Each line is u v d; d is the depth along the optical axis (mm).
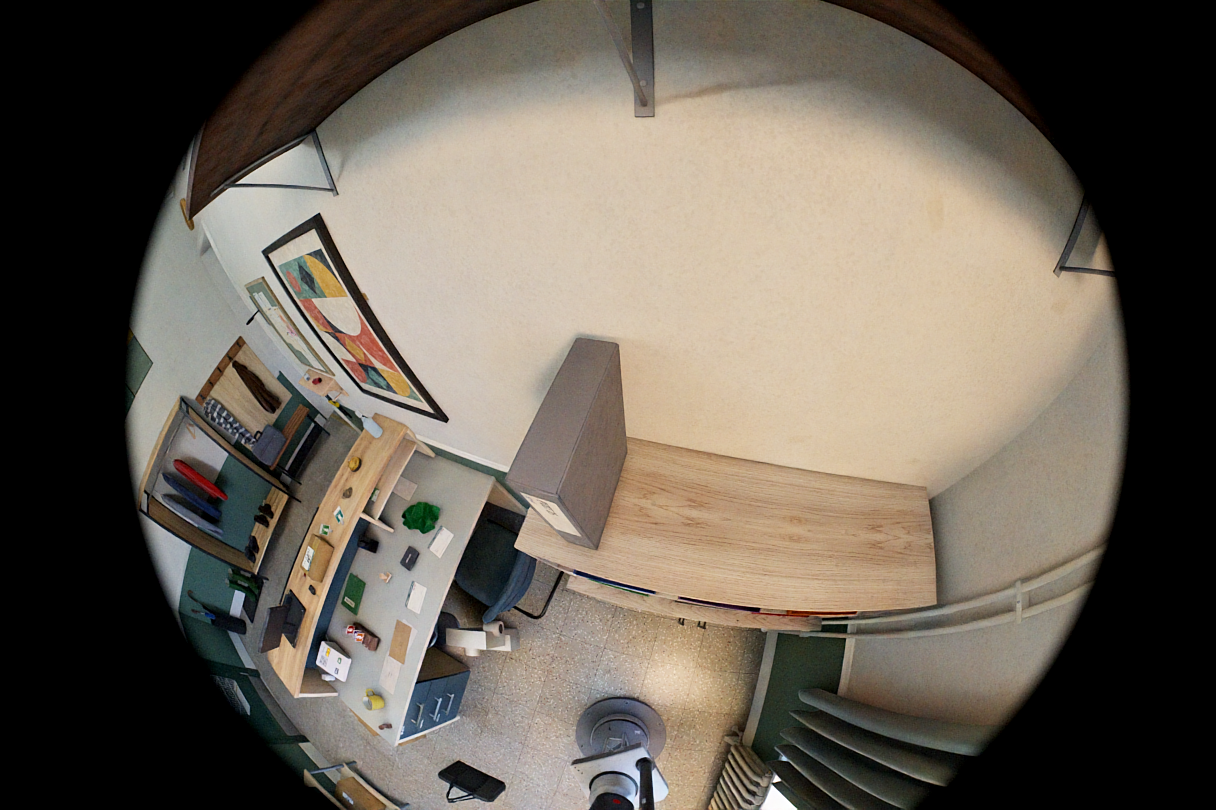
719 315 439
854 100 162
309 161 299
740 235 335
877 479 655
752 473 705
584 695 1340
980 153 117
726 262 370
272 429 1817
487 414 937
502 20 159
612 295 463
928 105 120
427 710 880
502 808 674
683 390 595
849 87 154
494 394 817
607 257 412
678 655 1498
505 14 152
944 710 209
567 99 245
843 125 189
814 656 953
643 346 532
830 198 259
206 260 800
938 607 431
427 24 116
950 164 153
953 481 563
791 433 607
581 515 440
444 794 649
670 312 460
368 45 98
